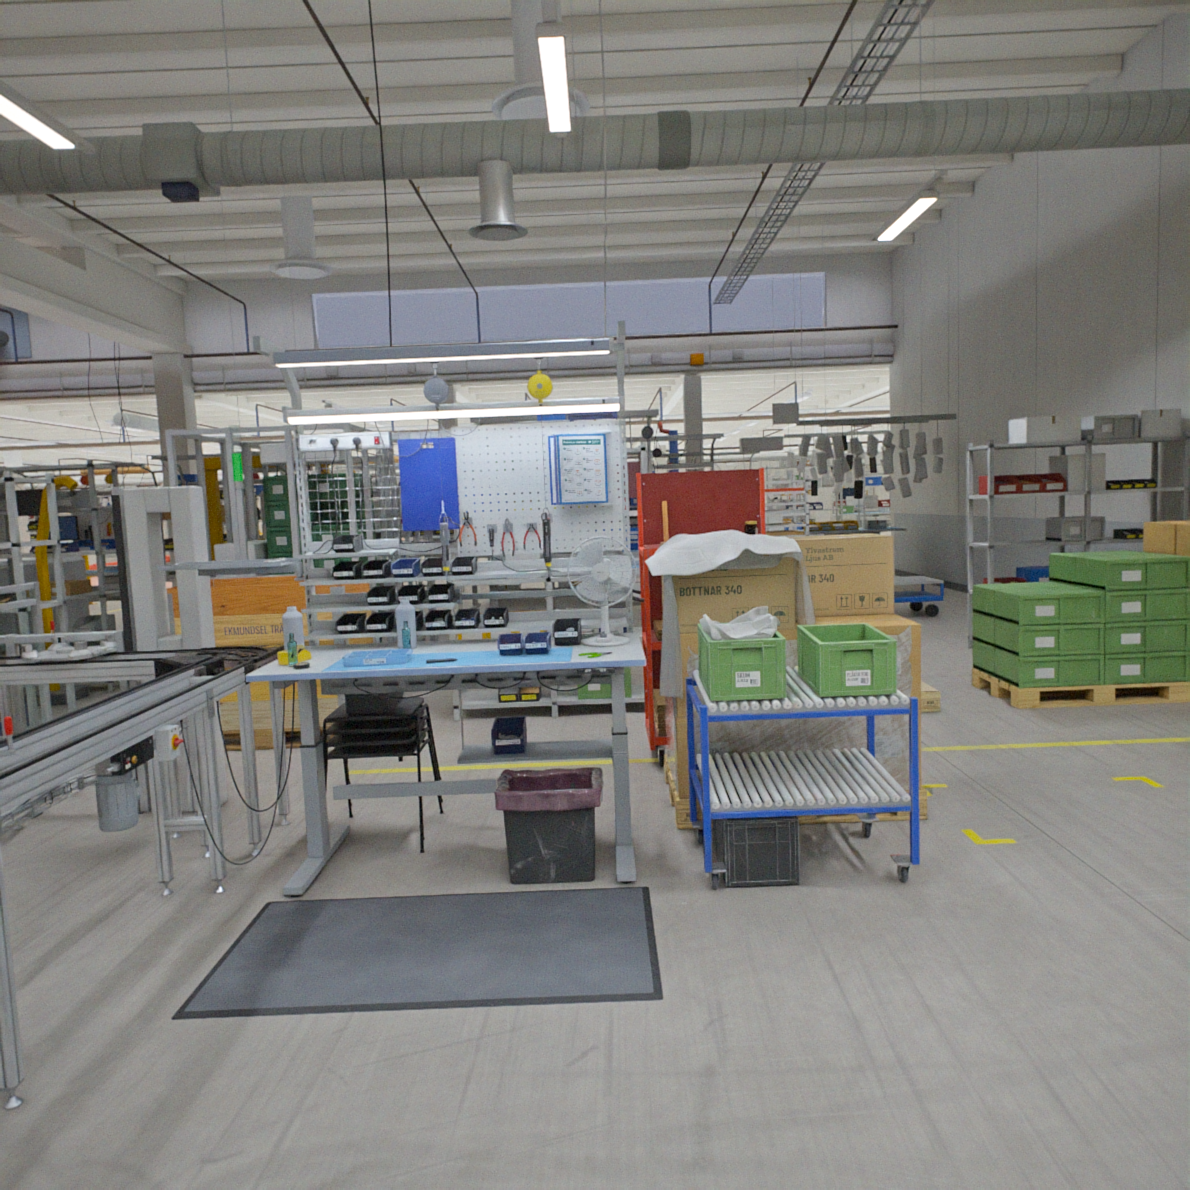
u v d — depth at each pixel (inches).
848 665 139.36
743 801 141.22
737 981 117.19
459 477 168.85
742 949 125.37
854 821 171.35
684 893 143.82
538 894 144.80
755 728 170.16
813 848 159.86
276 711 180.80
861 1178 82.95
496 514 169.49
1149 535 272.68
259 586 238.39
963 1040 102.89
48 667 175.32
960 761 206.95
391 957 126.47
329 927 136.41
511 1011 112.43
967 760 207.49
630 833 159.44
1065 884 141.64
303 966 125.03
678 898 142.12
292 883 149.27
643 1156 86.79
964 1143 86.85
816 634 153.56
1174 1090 93.24
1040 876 144.85
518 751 163.91
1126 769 196.55
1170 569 250.16
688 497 223.76
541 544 170.01
